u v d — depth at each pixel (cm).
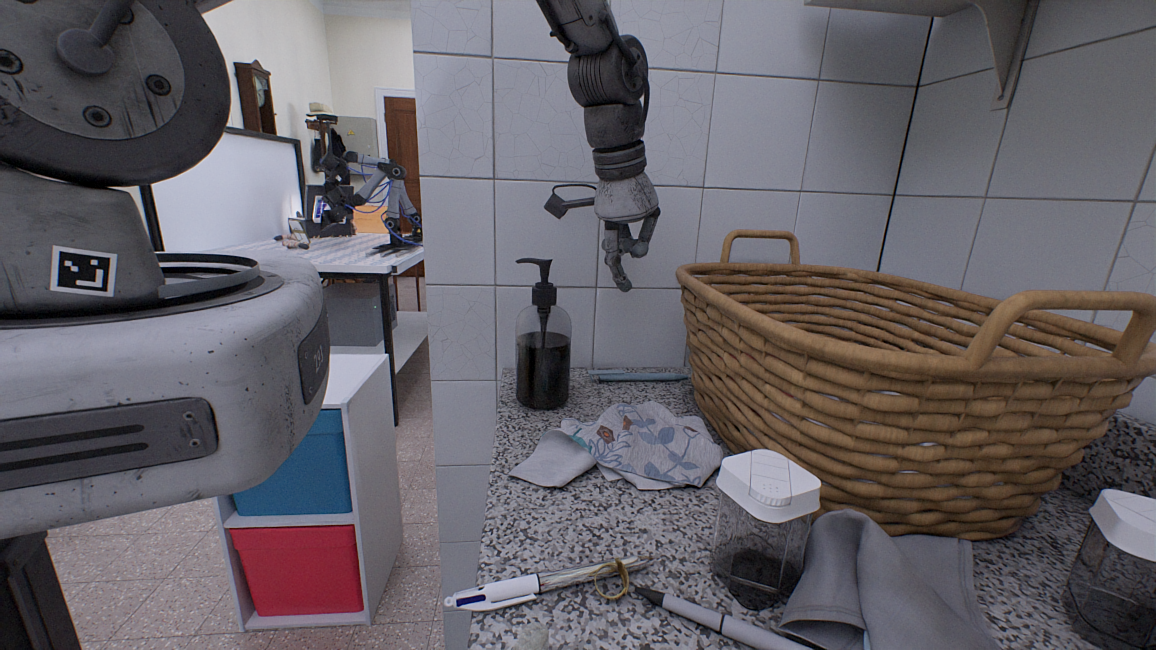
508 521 38.8
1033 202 52.5
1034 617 31.7
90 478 18.7
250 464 21.3
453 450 76.8
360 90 528.7
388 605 133.5
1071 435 34.0
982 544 38.3
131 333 18.9
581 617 30.4
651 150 66.8
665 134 66.4
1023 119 53.6
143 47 20.3
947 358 29.5
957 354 51.0
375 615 130.3
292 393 24.1
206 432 19.8
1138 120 43.5
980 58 58.7
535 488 43.1
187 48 21.4
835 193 71.5
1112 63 45.5
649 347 75.3
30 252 18.8
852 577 31.2
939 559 34.8
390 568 145.0
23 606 31.8
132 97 20.3
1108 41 45.8
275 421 22.5
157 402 18.9
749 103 66.4
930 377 30.1
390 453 143.8
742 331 41.4
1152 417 42.4
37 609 33.4
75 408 17.9
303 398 25.4
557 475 44.4
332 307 264.6
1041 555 37.3
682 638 29.2
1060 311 49.8
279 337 22.8
